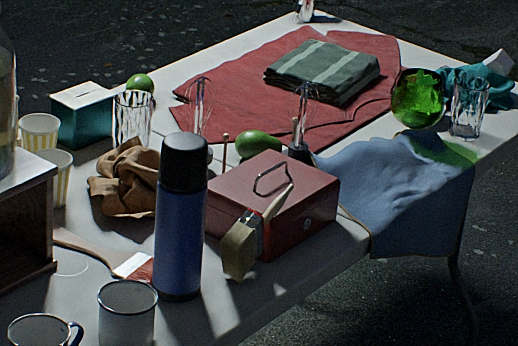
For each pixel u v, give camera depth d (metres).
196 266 2.015
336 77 2.693
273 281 2.107
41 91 4.312
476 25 5.141
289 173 2.251
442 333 3.290
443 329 3.306
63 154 2.254
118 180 2.261
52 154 2.260
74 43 4.673
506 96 2.778
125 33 4.787
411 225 2.355
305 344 3.205
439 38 4.990
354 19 5.086
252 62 2.780
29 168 1.988
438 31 5.051
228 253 2.041
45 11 4.912
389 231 2.293
